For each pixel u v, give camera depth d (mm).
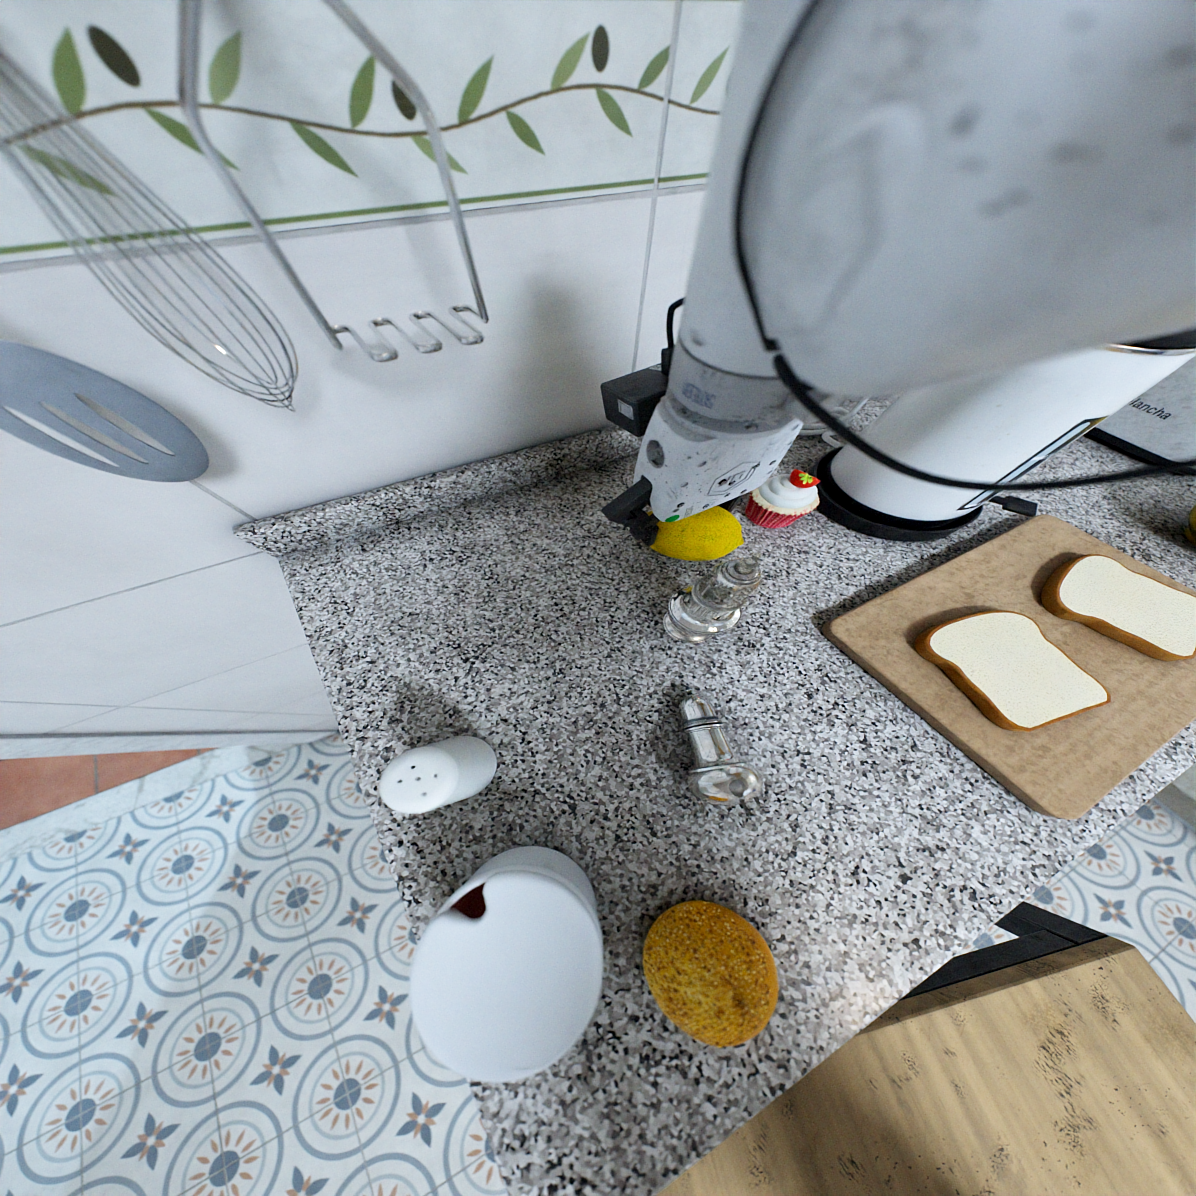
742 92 94
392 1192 688
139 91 148
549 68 184
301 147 175
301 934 869
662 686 317
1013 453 296
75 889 905
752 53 88
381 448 333
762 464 254
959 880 251
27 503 258
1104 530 417
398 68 135
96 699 490
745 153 89
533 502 425
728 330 144
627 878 249
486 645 334
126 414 191
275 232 195
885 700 314
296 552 383
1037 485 123
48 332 194
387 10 154
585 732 297
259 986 824
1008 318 67
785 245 84
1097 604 334
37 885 908
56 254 173
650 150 227
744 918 239
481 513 415
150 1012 801
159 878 918
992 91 51
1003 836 265
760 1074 205
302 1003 812
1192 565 393
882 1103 240
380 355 192
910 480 344
